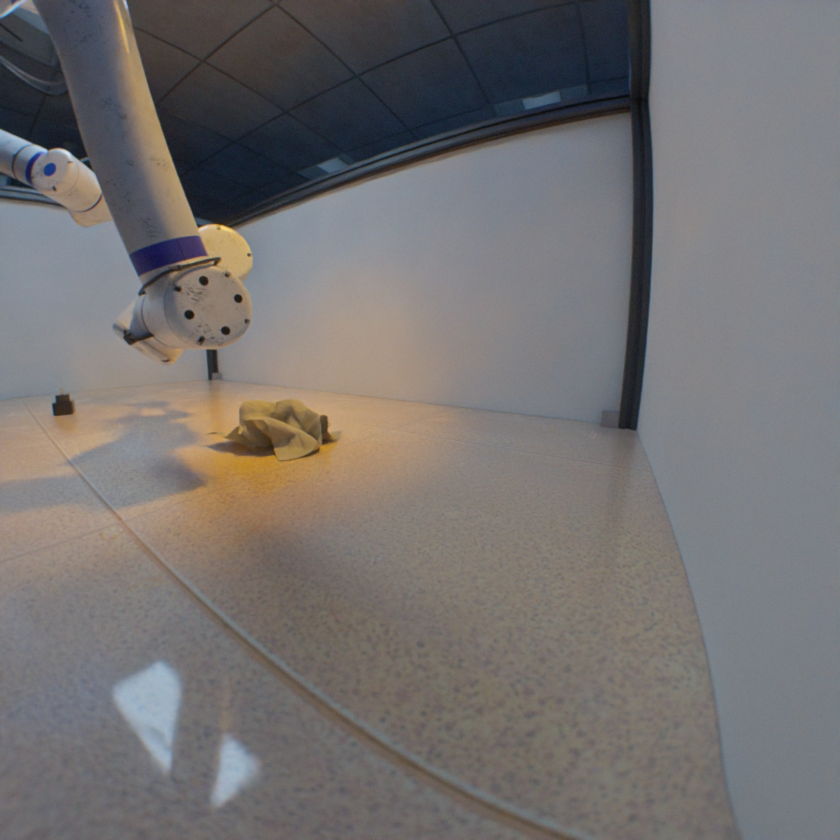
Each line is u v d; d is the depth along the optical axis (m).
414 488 0.407
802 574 0.093
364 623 0.198
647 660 0.163
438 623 0.200
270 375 1.446
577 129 0.717
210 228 0.463
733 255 0.198
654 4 0.327
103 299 1.234
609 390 0.768
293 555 0.266
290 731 0.129
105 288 1.235
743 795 0.078
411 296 1.021
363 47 1.449
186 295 0.331
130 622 0.179
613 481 0.428
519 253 0.836
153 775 0.098
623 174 0.684
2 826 0.075
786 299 0.128
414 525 0.320
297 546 0.279
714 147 0.219
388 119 2.067
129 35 0.248
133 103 0.271
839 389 0.087
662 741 0.116
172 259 0.335
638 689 0.146
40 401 0.942
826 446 0.093
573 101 0.677
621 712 0.135
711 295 0.250
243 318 0.385
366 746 0.125
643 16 0.385
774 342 0.141
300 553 0.269
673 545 0.275
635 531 0.303
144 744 0.110
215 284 0.353
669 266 0.449
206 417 0.778
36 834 0.074
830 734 0.058
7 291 0.938
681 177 0.354
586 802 0.096
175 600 0.204
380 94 1.820
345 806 0.100
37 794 0.081
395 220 1.016
